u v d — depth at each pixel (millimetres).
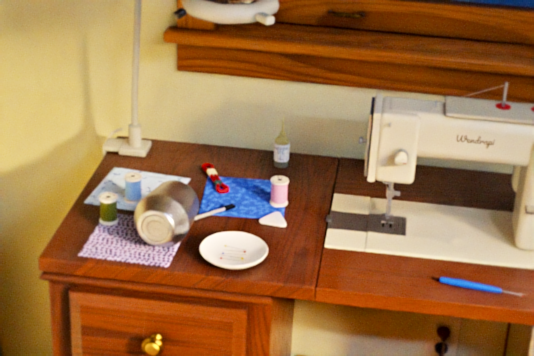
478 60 1878
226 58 1957
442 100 1961
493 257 1686
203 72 1975
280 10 1985
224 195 1823
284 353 2009
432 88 1939
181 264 1619
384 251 1686
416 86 1940
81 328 1674
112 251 1639
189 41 1919
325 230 1740
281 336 1894
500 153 1643
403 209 1813
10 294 2264
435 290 1594
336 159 1978
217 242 1667
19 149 2105
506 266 1668
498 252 1701
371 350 2225
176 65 1988
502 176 1953
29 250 2208
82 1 1952
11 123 2081
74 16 1967
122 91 2024
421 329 2188
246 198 1818
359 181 1903
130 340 1674
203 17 1557
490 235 1749
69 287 1666
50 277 1633
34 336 2306
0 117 2078
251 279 1592
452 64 1884
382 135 1647
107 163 1910
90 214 1741
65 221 1716
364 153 2026
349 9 1969
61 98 2045
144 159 1933
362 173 1932
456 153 1651
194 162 1934
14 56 2016
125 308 1649
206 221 1742
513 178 1772
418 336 2196
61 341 1715
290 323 2090
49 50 2003
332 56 1903
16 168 2125
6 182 2142
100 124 2060
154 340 1637
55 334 1710
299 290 1587
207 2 1556
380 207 1815
